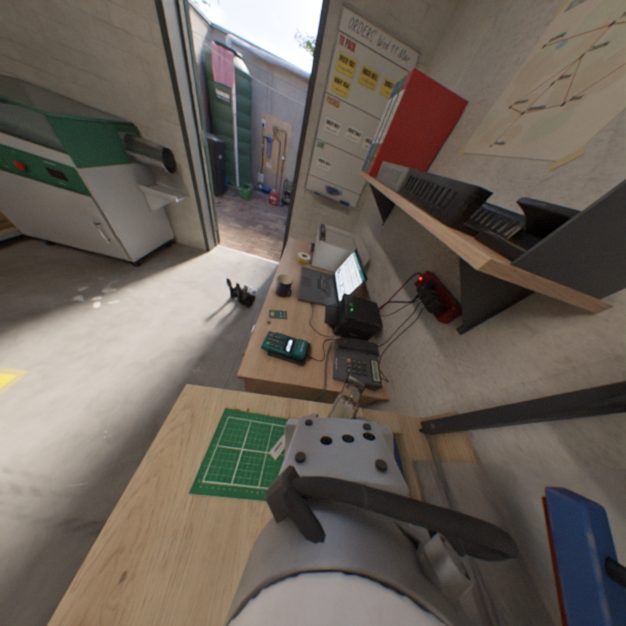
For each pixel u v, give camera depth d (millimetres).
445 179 342
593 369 273
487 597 281
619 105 308
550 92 412
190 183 1567
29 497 678
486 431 381
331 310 799
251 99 3104
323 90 1135
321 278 1036
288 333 704
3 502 656
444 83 838
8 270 1234
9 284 1174
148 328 1255
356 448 97
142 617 202
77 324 1135
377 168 796
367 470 82
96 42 1044
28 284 1211
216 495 278
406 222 875
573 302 265
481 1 721
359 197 1566
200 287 1664
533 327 348
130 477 784
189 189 1603
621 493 231
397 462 403
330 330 788
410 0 901
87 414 875
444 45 918
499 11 618
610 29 341
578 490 261
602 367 266
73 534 655
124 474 784
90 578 207
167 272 1666
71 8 967
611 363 260
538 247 206
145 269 1610
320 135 1284
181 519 255
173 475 281
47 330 1063
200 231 1902
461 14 836
